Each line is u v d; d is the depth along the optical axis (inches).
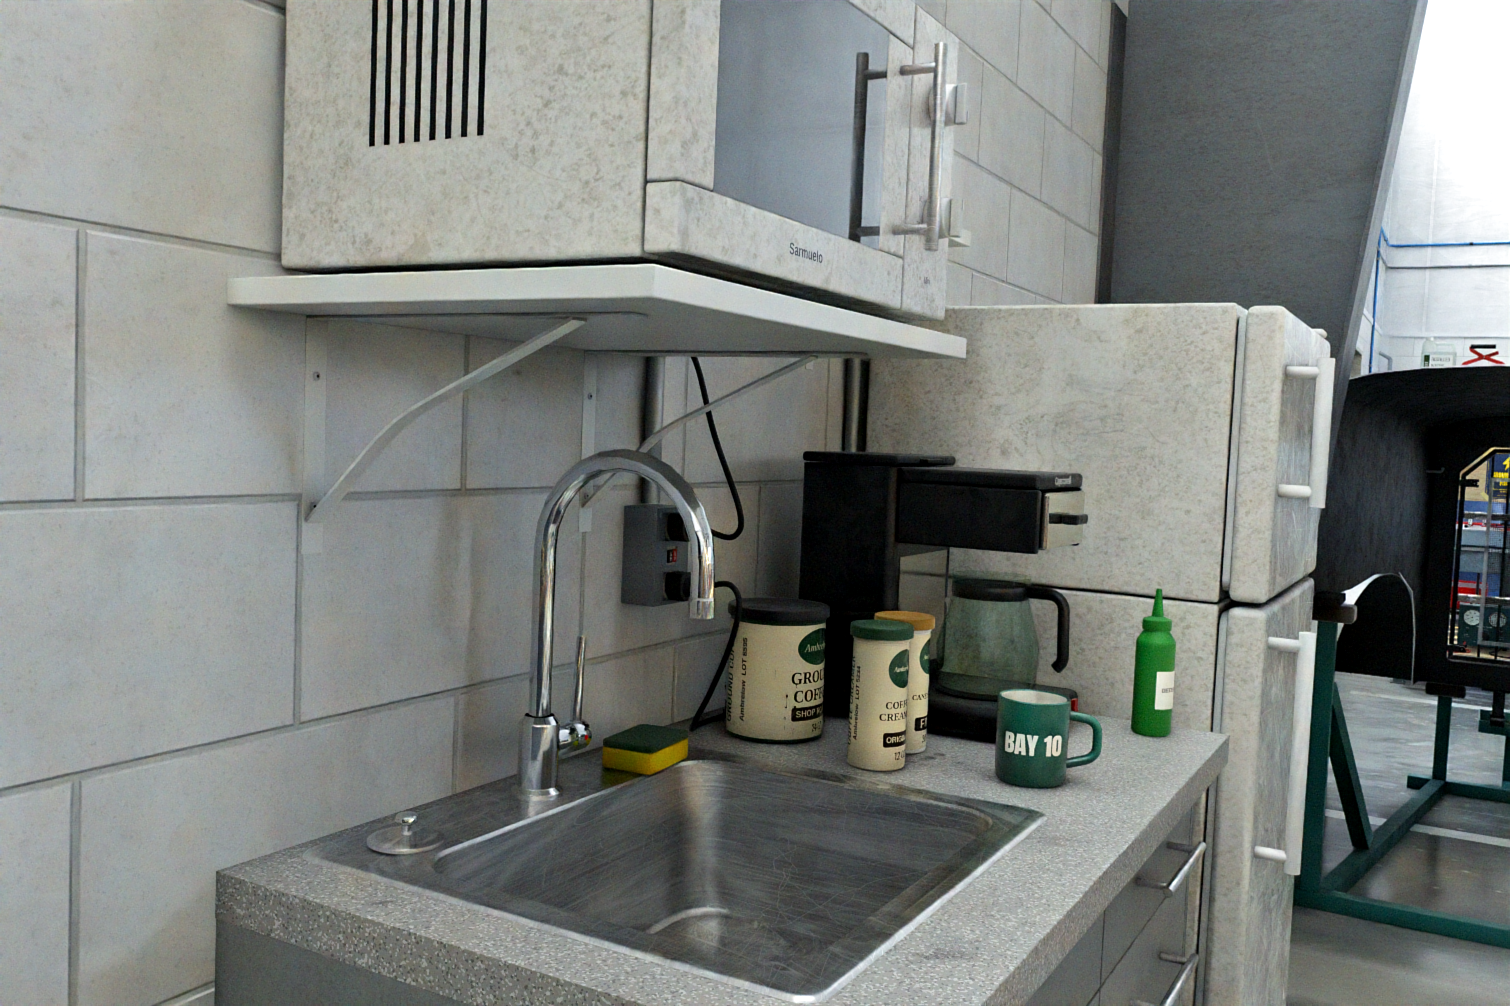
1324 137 122.62
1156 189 130.50
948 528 64.80
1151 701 66.81
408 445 48.07
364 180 39.75
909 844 53.41
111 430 37.63
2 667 35.28
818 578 68.11
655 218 34.44
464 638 51.44
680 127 33.98
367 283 37.64
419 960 37.41
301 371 43.51
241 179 40.94
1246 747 69.98
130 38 37.34
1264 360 68.94
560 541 56.43
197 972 41.45
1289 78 124.00
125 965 39.17
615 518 59.91
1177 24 129.00
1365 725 242.38
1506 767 196.72
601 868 52.25
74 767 37.31
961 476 64.38
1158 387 71.73
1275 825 79.11
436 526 49.64
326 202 40.60
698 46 34.37
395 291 37.09
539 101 36.26
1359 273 117.17
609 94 35.06
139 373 38.29
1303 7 123.20
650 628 63.08
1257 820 71.75
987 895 42.57
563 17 35.76
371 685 47.23
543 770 50.94
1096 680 73.95
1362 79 120.85
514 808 49.61
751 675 62.07
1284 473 72.10
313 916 39.59
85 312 36.70
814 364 76.55
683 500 47.34
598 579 59.06
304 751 44.70
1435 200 458.41
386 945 38.06
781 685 61.76
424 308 38.84
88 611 37.37
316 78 40.66
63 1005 37.50
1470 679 192.91
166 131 38.54
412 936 37.52
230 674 41.81
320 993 39.53
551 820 49.46
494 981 36.00
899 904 41.15
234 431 41.33
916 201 47.86
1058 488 65.58
